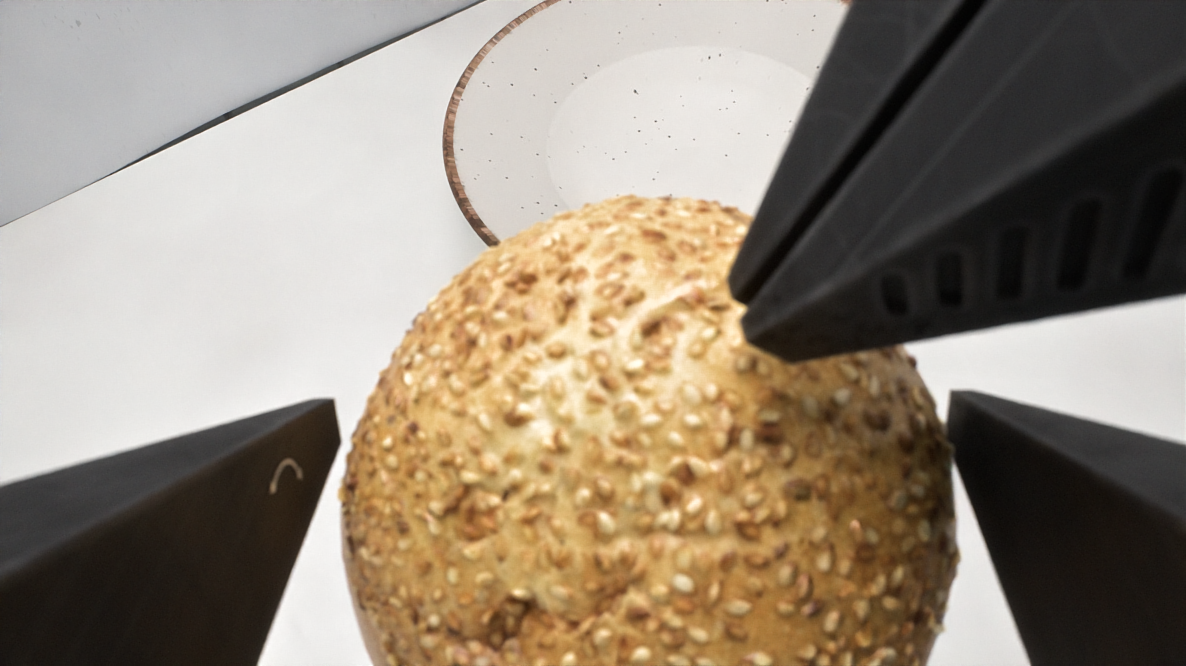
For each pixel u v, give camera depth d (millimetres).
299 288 492
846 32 67
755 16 535
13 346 478
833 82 67
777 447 80
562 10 535
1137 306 456
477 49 606
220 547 76
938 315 65
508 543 85
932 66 60
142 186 545
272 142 562
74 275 506
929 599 86
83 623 58
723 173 505
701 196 495
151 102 543
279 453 88
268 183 541
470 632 87
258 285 495
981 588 377
